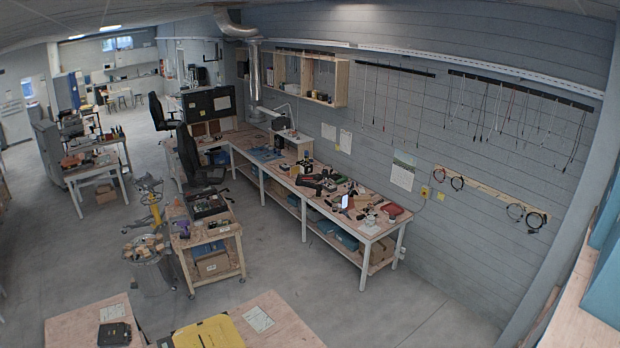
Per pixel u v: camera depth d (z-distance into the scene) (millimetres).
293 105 4678
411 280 3438
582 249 1044
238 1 3557
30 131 7481
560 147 1944
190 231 2927
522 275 2418
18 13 1325
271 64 4873
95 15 2947
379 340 2717
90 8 2209
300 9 3923
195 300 3084
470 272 2895
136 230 4106
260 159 4536
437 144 2875
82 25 4076
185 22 8026
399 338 2727
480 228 2701
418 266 3476
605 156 1276
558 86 1759
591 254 1008
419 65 2784
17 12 1280
